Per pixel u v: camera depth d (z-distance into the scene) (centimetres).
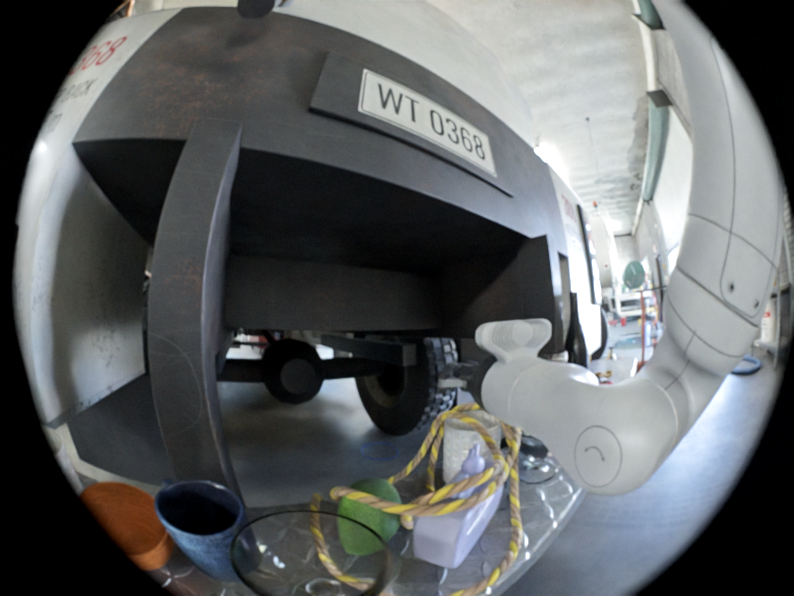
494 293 74.0
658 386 7.6
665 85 147.4
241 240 59.9
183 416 14.1
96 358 19.6
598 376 65.5
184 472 12.0
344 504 16.7
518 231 60.2
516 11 175.1
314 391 132.6
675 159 238.0
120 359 30.8
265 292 57.7
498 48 253.6
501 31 217.3
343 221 53.2
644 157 394.3
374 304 75.6
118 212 29.0
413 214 50.9
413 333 103.7
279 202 41.9
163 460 37.2
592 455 8.0
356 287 73.0
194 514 9.2
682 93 111.9
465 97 59.3
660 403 6.5
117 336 30.9
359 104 35.4
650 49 112.0
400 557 13.5
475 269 80.8
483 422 33.3
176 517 7.0
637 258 911.5
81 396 10.8
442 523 13.1
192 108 20.3
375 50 42.0
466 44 86.1
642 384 8.3
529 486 23.3
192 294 17.0
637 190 558.7
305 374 126.2
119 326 32.5
